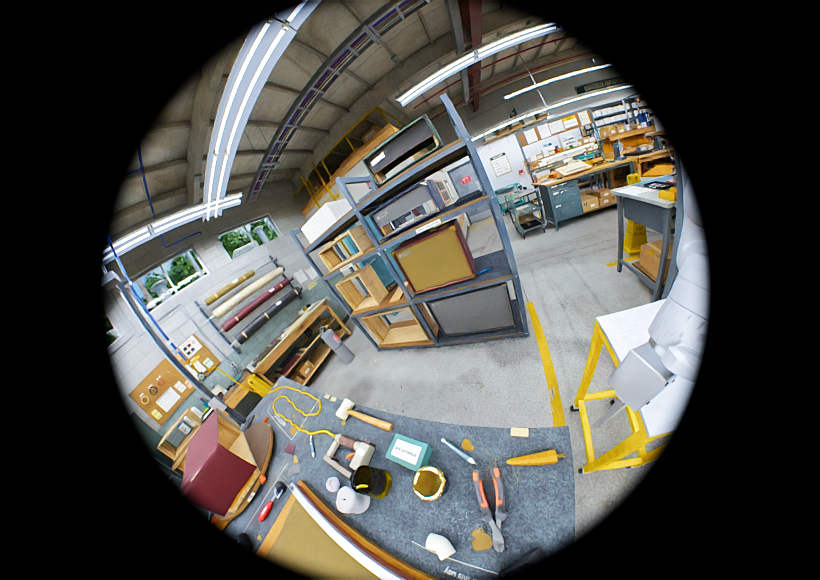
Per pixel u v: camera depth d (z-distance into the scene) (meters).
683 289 0.067
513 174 4.415
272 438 0.641
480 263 1.544
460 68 1.339
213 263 1.979
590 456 0.412
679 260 0.141
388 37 1.097
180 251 1.578
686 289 0.064
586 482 0.395
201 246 1.832
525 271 2.190
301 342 2.916
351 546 0.185
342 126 2.495
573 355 1.009
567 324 1.237
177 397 1.134
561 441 0.258
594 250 1.664
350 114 2.329
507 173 4.468
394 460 0.381
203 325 1.716
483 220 5.636
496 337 1.542
